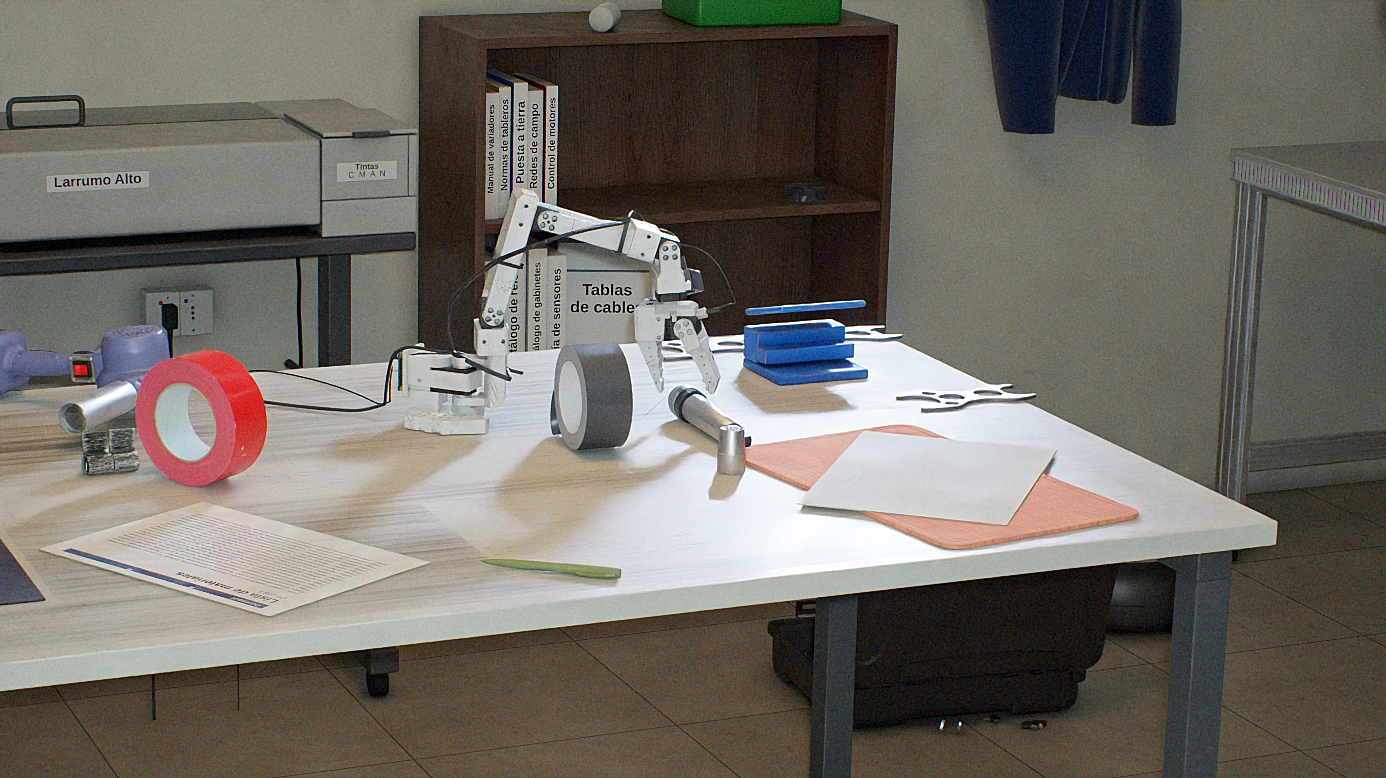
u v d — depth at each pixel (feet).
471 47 17.173
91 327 17.596
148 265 15.893
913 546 9.660
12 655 8.461
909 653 16.107
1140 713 16.857
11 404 11.075
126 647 8.549
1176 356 20.659
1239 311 19.197
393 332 18.348
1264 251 20.745
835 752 12.805
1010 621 16.192
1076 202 20.056
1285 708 16.993
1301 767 16.121
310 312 18.108
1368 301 21.194
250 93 17.647
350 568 9.276
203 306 17.694
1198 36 20.132
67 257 15.539
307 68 17.749
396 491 10.114
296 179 16.101
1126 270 20.336
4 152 15.489
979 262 19.868
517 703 16.767
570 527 9.768
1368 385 21.364
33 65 17.108
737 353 12.112
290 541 9.526
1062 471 10.553
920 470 10.444
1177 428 20.801
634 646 17.735
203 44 17.469
